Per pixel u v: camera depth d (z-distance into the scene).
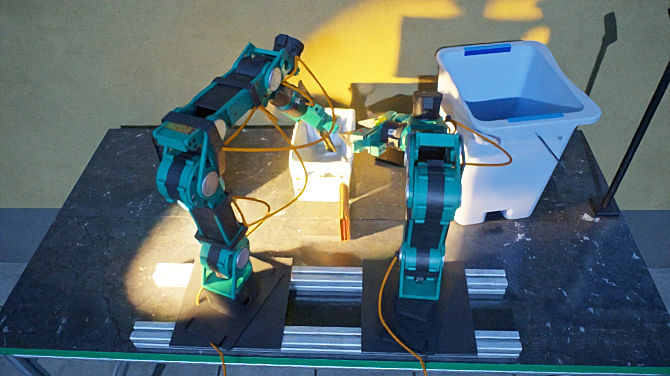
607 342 1.025
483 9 1.341
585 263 1.169
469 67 1.252
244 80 0.868
